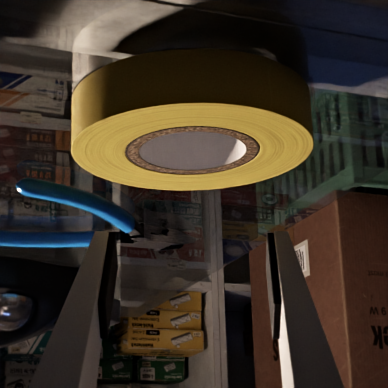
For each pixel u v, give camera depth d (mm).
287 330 221
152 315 2212
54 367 209
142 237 477
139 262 713
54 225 2407
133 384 2289
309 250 1944
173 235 489
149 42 309
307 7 290
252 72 299
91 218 2194
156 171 349
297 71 333
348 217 1858
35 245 485
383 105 1928
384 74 337
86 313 228
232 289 2271
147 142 342
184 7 288
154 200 2380
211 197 2328
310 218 1953
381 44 315
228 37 307
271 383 2051
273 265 250
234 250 2575
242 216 2618
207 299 2270
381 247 1865
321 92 1999
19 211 2298
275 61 306
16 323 536
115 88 300
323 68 331
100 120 302
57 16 291
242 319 2519
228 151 345
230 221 2599
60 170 2232
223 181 362
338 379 204
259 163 344
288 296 234
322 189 1953
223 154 347
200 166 349
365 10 293
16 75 2239
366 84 345
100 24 297
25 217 2301
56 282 548
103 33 302
